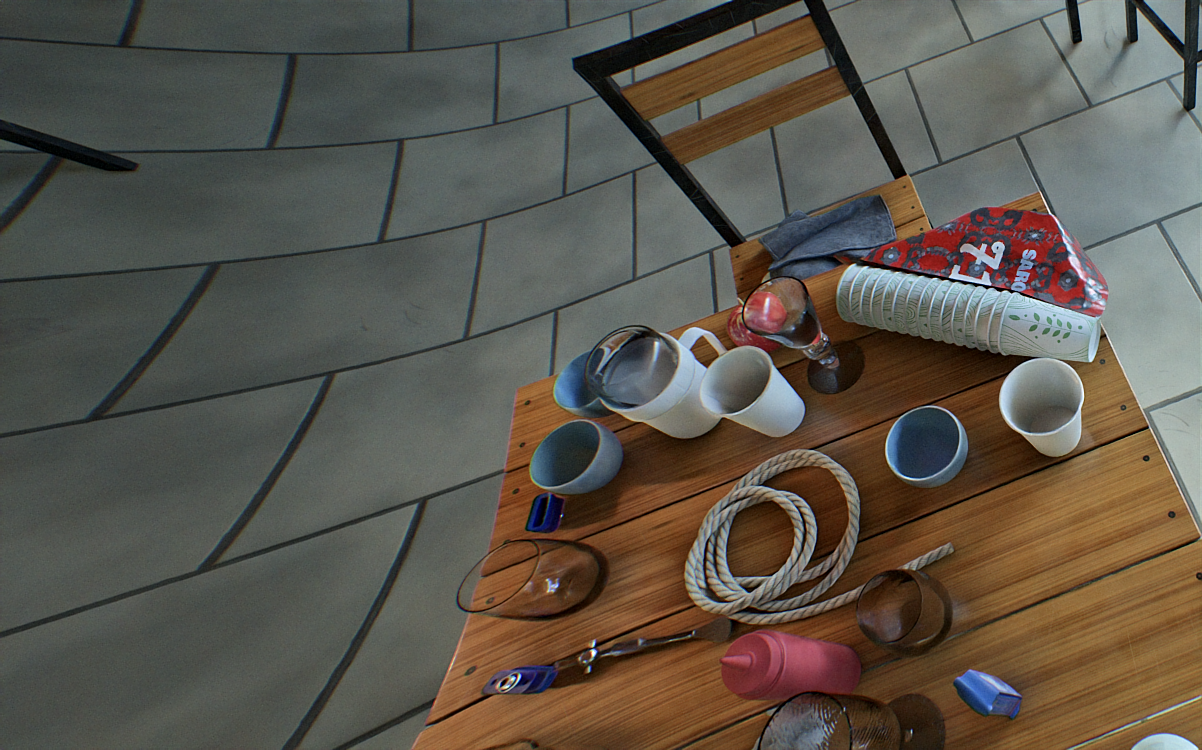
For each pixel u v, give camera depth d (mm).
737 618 722
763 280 1317
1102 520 719
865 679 680
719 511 783
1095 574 693
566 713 718
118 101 2619
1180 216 1793
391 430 1873
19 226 2346
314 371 2009
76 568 1792
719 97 2397
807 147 2181
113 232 2327
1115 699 634
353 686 1549
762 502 796
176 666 1644
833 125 2213
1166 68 2082
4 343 2136
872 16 2483
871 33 2431
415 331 2046
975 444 787
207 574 1738
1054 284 879
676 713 696
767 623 718
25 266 2269
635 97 1120
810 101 1233
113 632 1704
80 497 1883
